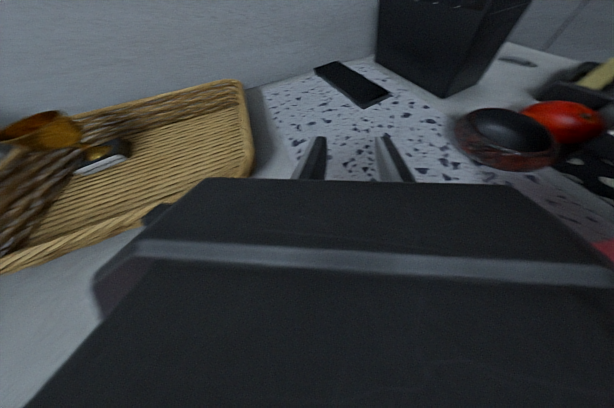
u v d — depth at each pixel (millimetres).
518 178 215
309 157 94
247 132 229
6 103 284
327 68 417
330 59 478
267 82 448
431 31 283
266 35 371
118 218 161
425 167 235
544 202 195
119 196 235
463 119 237
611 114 277
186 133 310
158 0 274
